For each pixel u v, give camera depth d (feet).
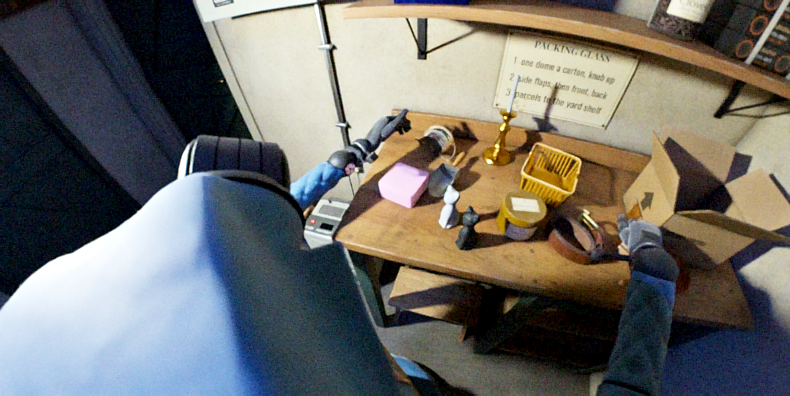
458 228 2.044
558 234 1.784
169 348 0.245
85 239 4.155
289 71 2.885
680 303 1.425
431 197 2.274
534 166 2.415
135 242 0.351
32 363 0.204
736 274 1.527
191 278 0.309
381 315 3.707
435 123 2.797
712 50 0.983
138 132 4.711
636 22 1.268
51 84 2.893
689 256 1.532
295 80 2.966
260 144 0.787
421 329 4.192
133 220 0.421
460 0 1.282
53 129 3.181
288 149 4.007
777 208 1.065
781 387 0.895
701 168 1.569
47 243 3.432
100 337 0.243
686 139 1.576
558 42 1.805
